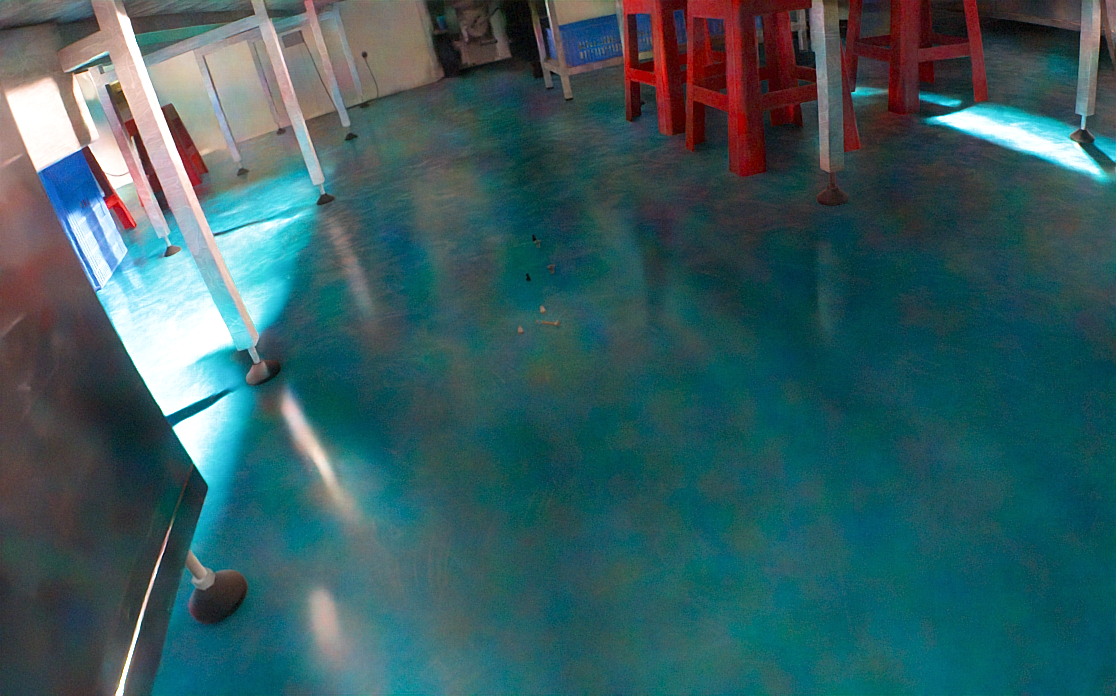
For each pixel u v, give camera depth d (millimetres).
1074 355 779
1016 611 514
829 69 1190
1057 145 1427
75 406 491
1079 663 452
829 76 1197
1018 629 499
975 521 610
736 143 1558
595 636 603
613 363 993
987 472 658
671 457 794
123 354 593
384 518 799
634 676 559
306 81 4313
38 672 346
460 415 957
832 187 1337
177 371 1294
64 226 1854
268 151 3571
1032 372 773
